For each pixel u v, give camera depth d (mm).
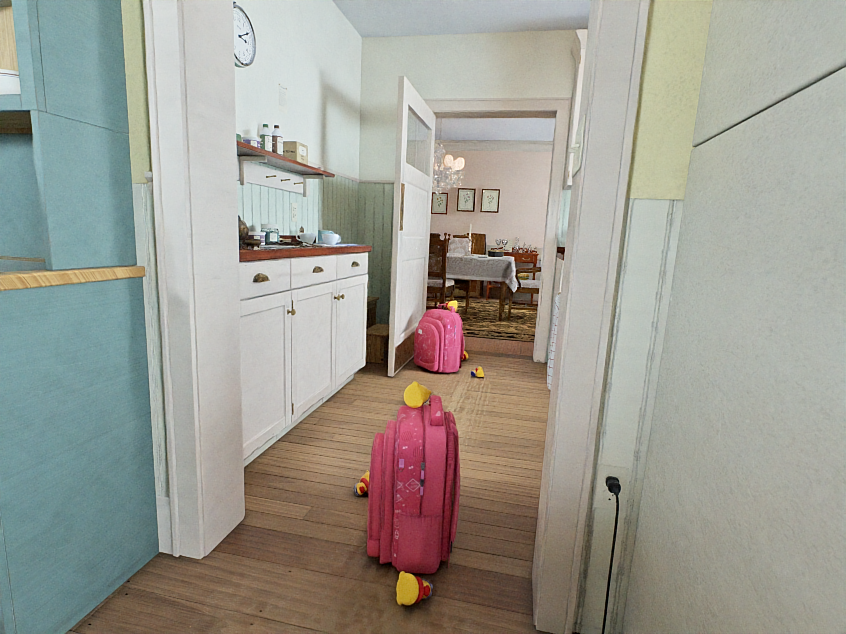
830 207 496
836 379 464
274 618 1210
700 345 810
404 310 3426
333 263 2501
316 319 2369
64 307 1064
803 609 484
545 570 1181
